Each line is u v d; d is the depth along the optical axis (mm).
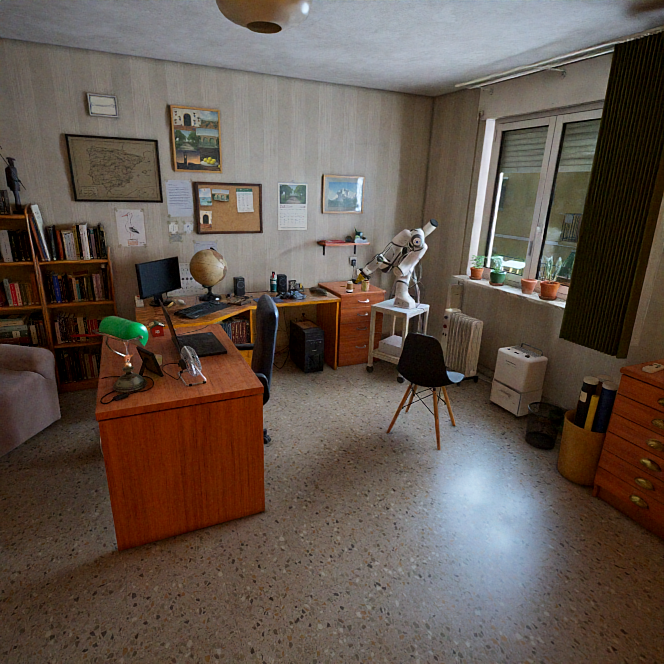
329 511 2382
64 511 2324
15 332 3362
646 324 2845
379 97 4236
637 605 1888
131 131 3480
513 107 3580
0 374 2869
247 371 2294
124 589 1890
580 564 2089
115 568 1991
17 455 2782
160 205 3726
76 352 3602
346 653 1657
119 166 3506
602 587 1970
